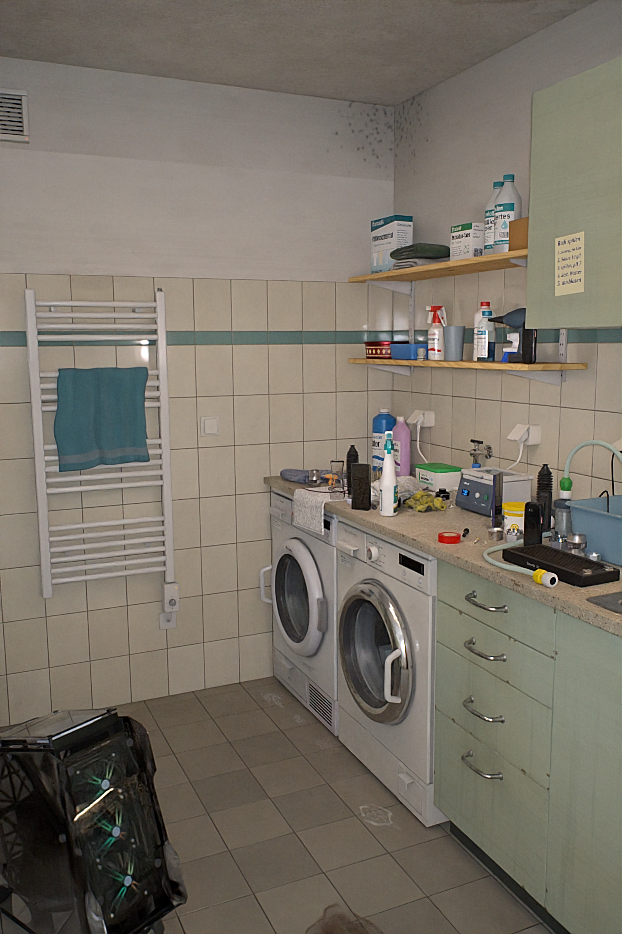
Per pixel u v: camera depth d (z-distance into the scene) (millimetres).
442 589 2234
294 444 3422
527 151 2675
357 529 2676
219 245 3181
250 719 3127
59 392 2905
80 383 2932
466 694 2163
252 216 3220
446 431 3212
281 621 3258
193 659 3363
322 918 2044
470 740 2160
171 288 3119
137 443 3042
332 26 2539
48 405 2919
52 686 3136
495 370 2899
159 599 3267
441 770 2305
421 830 2410
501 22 2517
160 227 3078
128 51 2745
